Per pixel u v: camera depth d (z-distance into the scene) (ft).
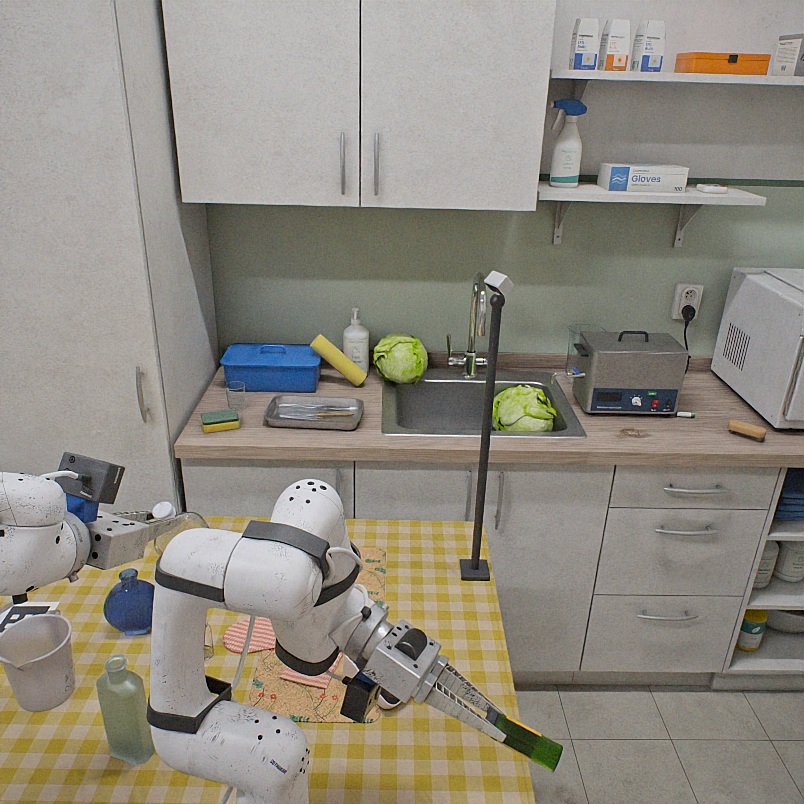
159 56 5.506
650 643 7.059
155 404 5.751
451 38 5.471
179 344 6.175
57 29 4.613
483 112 5.699
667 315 7.567
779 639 7.640
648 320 7.587
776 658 7.384
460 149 5.815
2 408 5.758
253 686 3.941
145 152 5.229
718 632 7.013
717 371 7.515
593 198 6.244
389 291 7.406
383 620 3.074
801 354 6.028
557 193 6.221
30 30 4.614
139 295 5.366
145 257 5.287
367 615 2.988
